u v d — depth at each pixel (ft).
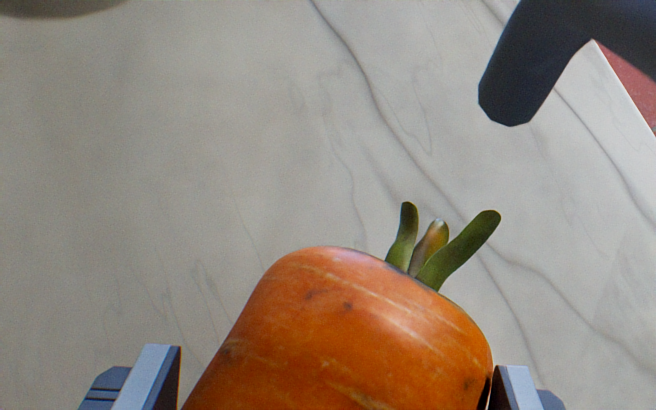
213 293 1.169
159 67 1.301
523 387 0.677
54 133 1.229
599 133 1.376
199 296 1.164
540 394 0.701
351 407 0.632
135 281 1.159
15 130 1.222
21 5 1.308
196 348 1.134
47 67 1.271
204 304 1.161
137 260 1.171
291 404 0.627
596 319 1.242
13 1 1.309
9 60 1.266
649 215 1.328
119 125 1.251
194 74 1.306
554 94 1.394
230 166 1.252
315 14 1.386
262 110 1.298
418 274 0.751
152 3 1.347
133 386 0.592
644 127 1.395
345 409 0.631
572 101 1.394
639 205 1.333
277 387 0.633
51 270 1.146
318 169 1.272
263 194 1.242
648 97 4.999
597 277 1.270
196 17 1.349
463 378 0.683
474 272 1.243
